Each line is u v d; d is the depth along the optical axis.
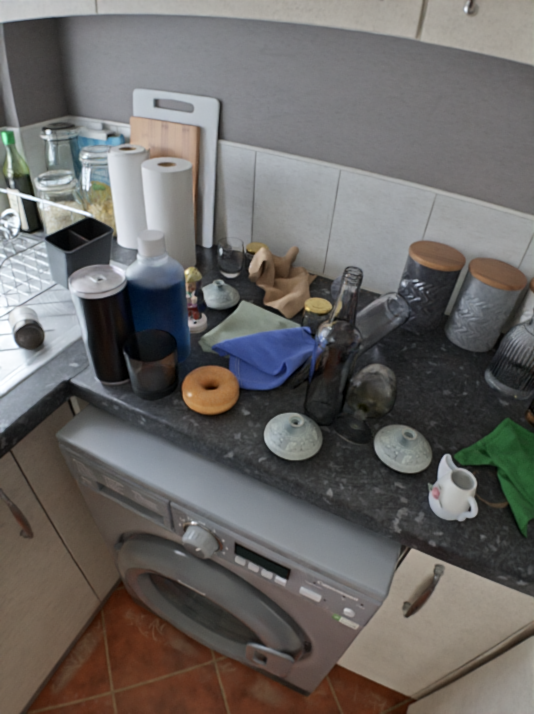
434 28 0.444
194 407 0.670
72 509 0.879
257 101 0.879
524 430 0.719
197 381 0.684
